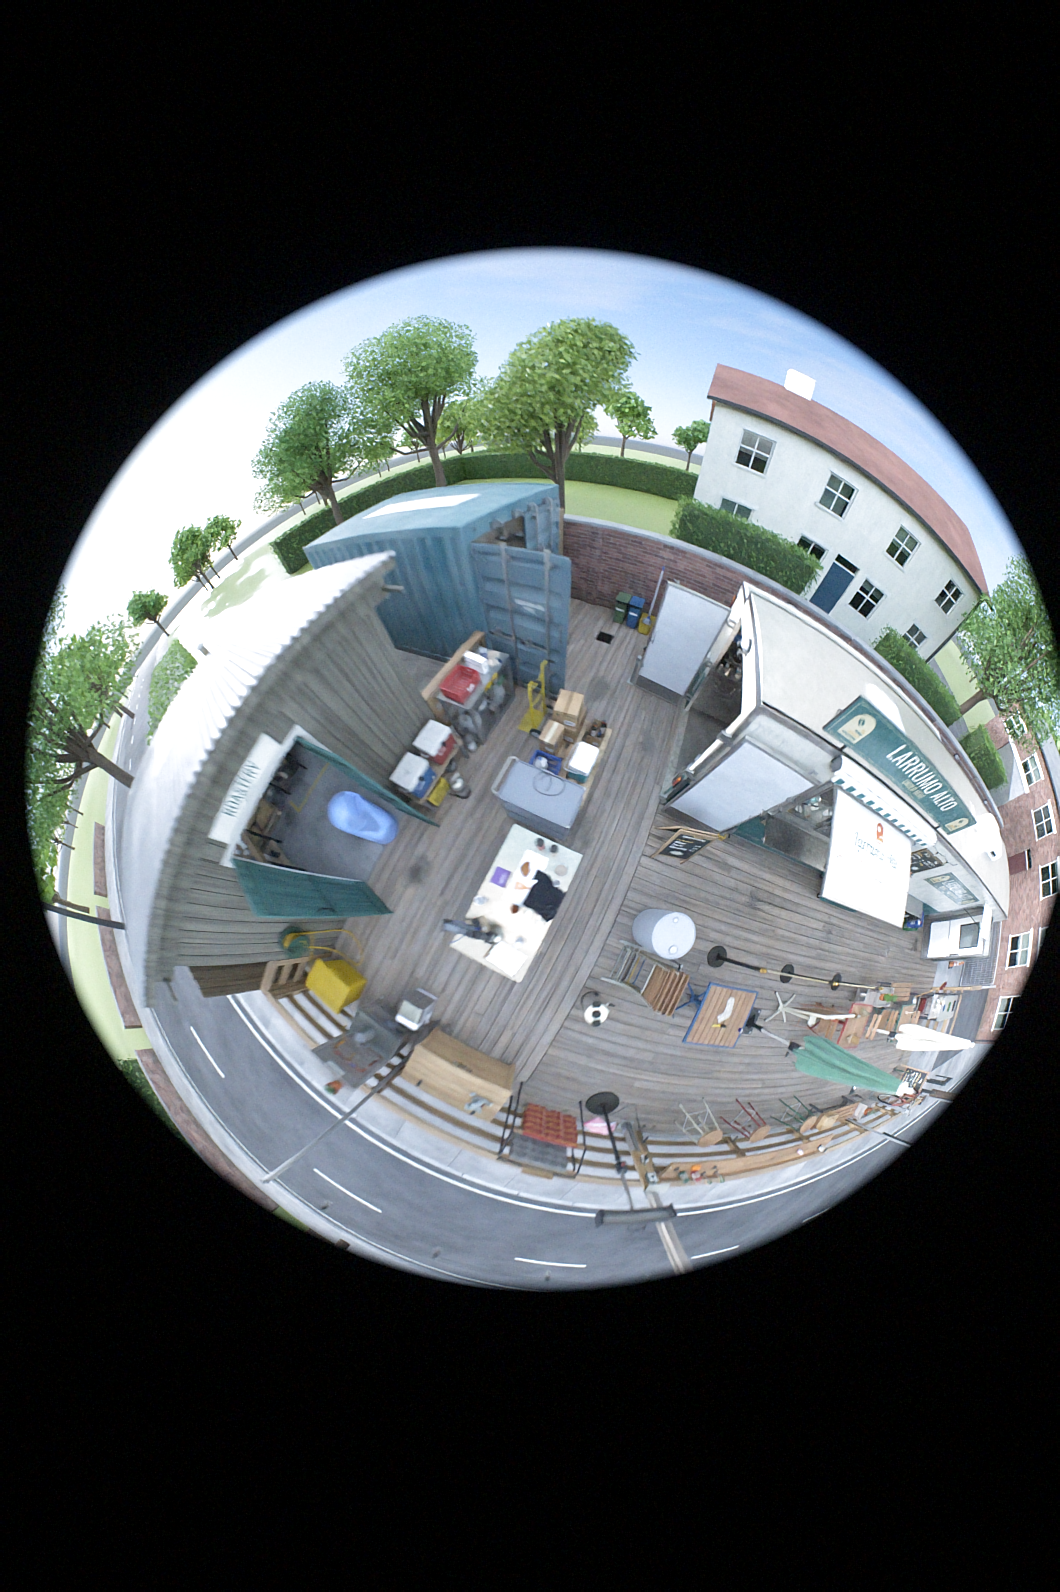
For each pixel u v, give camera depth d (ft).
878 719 3.386
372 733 8.161
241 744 3.934
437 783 12.100
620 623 16.484
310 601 4.501
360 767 8.160
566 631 9.554
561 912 9.881
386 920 9.555
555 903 7.508
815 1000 6.946
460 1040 7.540
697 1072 6.437
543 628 10.105
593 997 7.950
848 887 4.225
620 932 9.491
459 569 8.912
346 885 8.528
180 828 2.293
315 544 9.074
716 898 9.816
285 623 4.287
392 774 9.926
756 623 6.388
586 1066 7.077
